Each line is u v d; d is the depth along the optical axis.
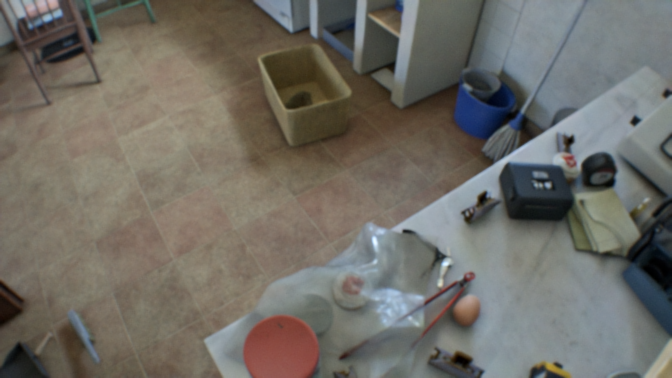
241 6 3.087
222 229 1.851
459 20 2.113
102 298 1.622
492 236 0.794
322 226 1.874
